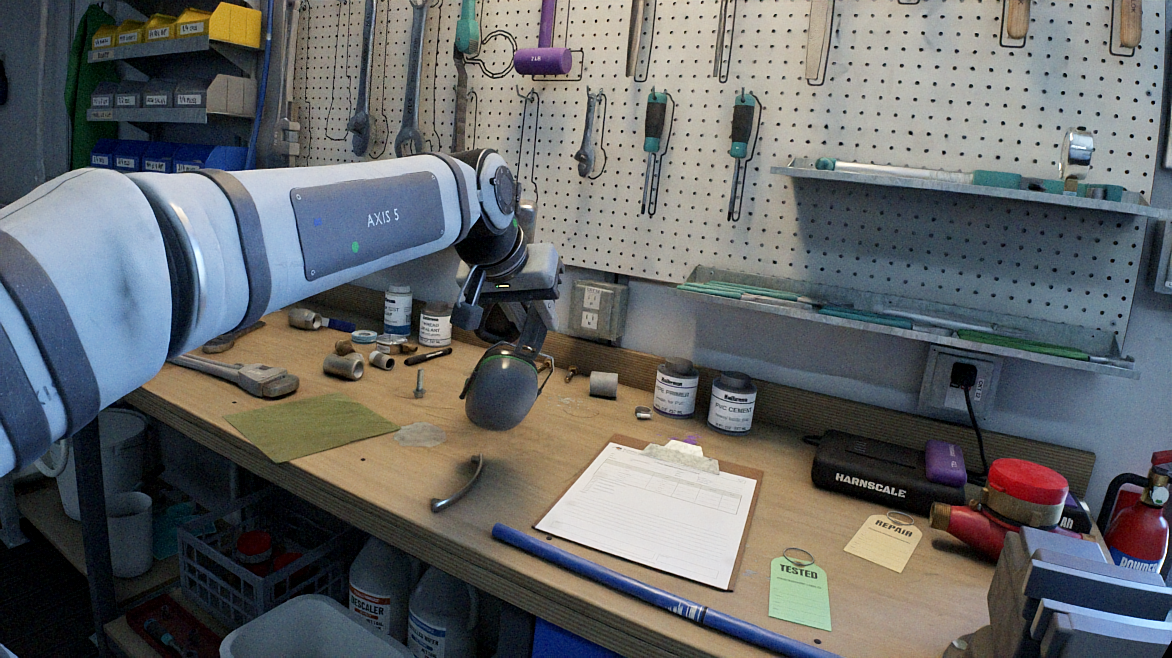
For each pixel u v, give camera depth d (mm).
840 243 1016
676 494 825
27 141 2731
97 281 243
